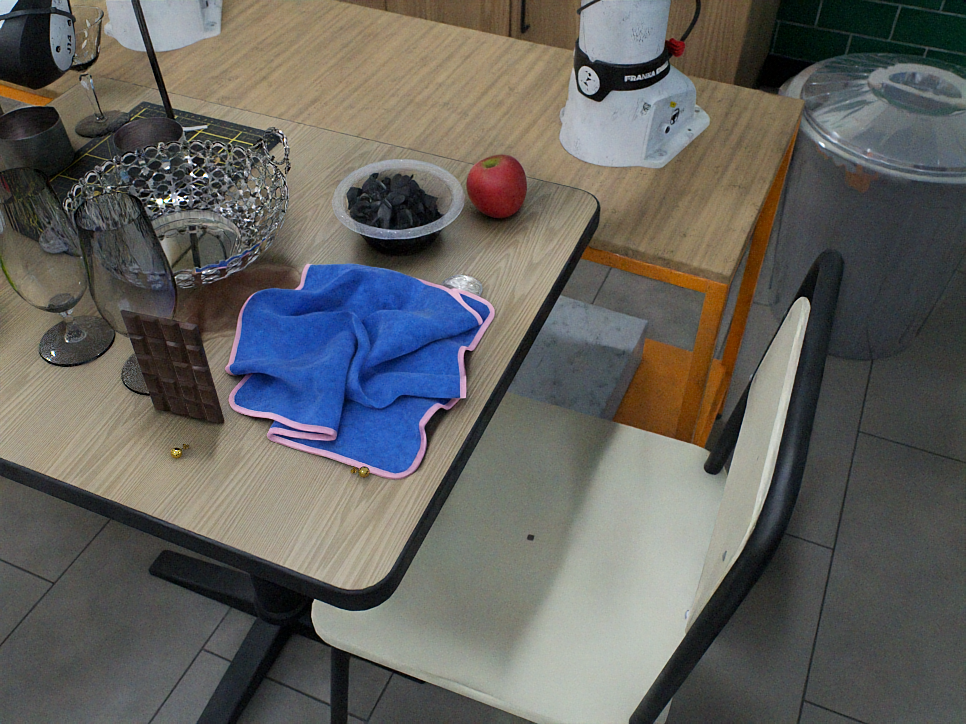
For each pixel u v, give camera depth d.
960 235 1.751
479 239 1.067
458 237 1.069
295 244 1.059
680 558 1.108
